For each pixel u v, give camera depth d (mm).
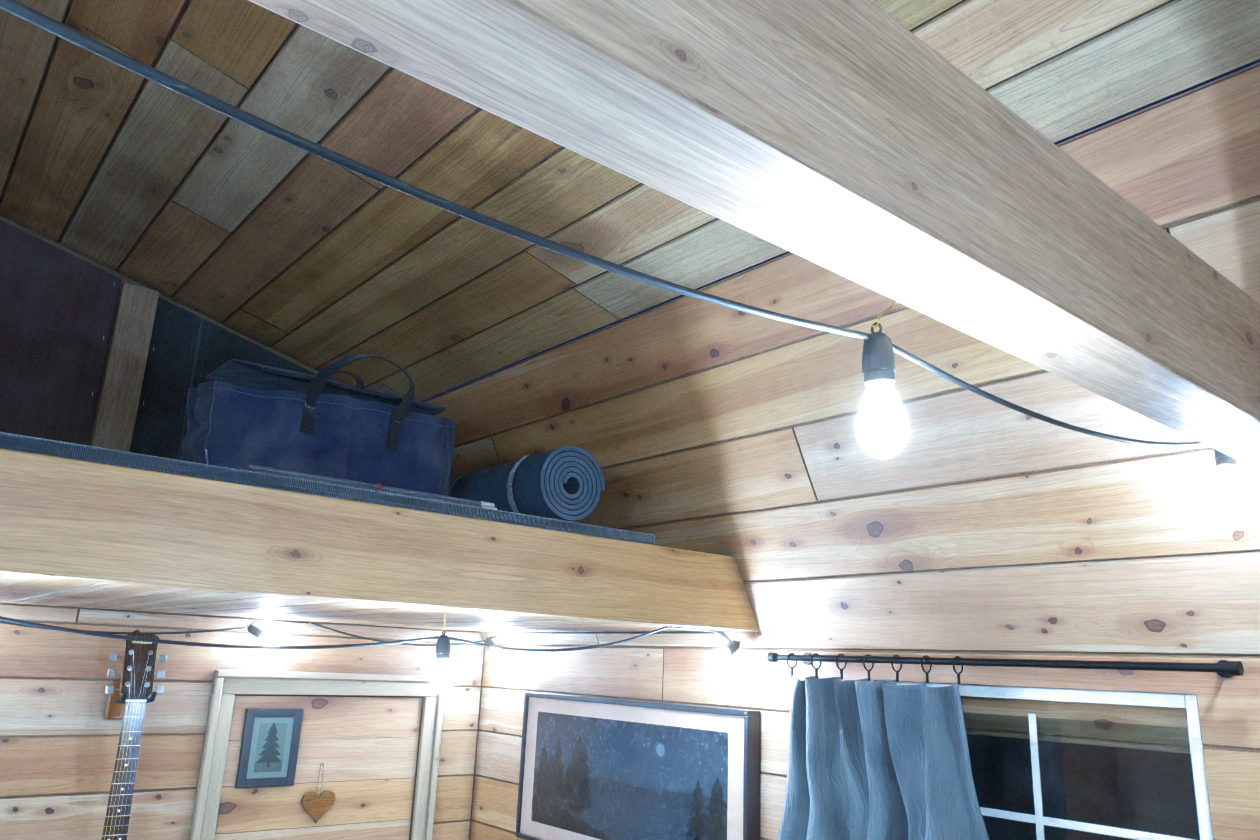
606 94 479
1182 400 950
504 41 441
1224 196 1266
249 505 1463
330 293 2397
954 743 1693
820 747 1869
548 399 2470
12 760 2236
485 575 1715
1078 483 1526
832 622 1992
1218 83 1233
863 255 651
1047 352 827
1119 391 929
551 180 1760
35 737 2275
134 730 2254
